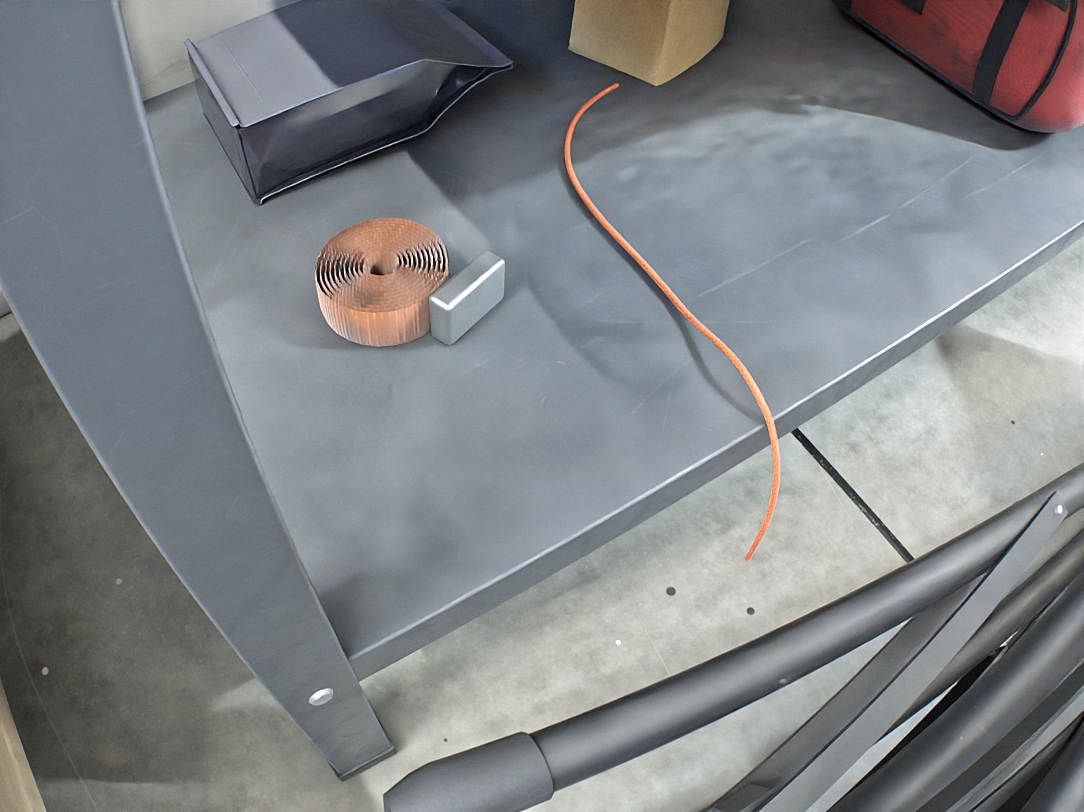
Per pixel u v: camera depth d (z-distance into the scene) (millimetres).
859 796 337
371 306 396
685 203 500
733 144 543
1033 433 627
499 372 410
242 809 412
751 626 512
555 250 464
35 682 433
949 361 665
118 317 137
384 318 396
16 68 92
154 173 122
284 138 441
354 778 433
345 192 481
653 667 492
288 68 452
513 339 423
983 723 358
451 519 361
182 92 542
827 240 494
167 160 492
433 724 458
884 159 557
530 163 510
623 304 444
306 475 366
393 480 369
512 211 481
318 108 443
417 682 473
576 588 519
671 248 474
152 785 410
